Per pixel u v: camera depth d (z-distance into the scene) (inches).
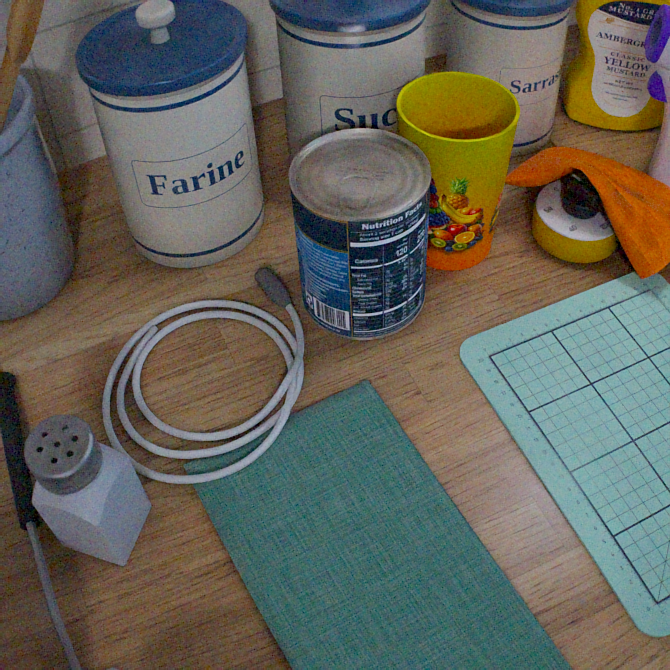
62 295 24.20
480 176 21.30
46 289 23.53
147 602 18.54
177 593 18.68
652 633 17.65
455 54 25.28
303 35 21.50
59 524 18.03
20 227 21.22
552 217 24.03
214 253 24.37
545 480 20.12
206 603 18.53
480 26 23.63
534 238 25.08
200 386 22.12
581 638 17.79
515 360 22.27
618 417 21.12
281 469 20.43
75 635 18.03
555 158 24.10
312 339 22.96
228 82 20.59
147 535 19.57
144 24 19.68
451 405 21.59
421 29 22.29
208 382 22.19
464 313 23.39
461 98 22.61
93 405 21.83
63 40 24.05
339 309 22.04
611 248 24.14
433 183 21.63
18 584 18.76
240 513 19.74
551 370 22.05
